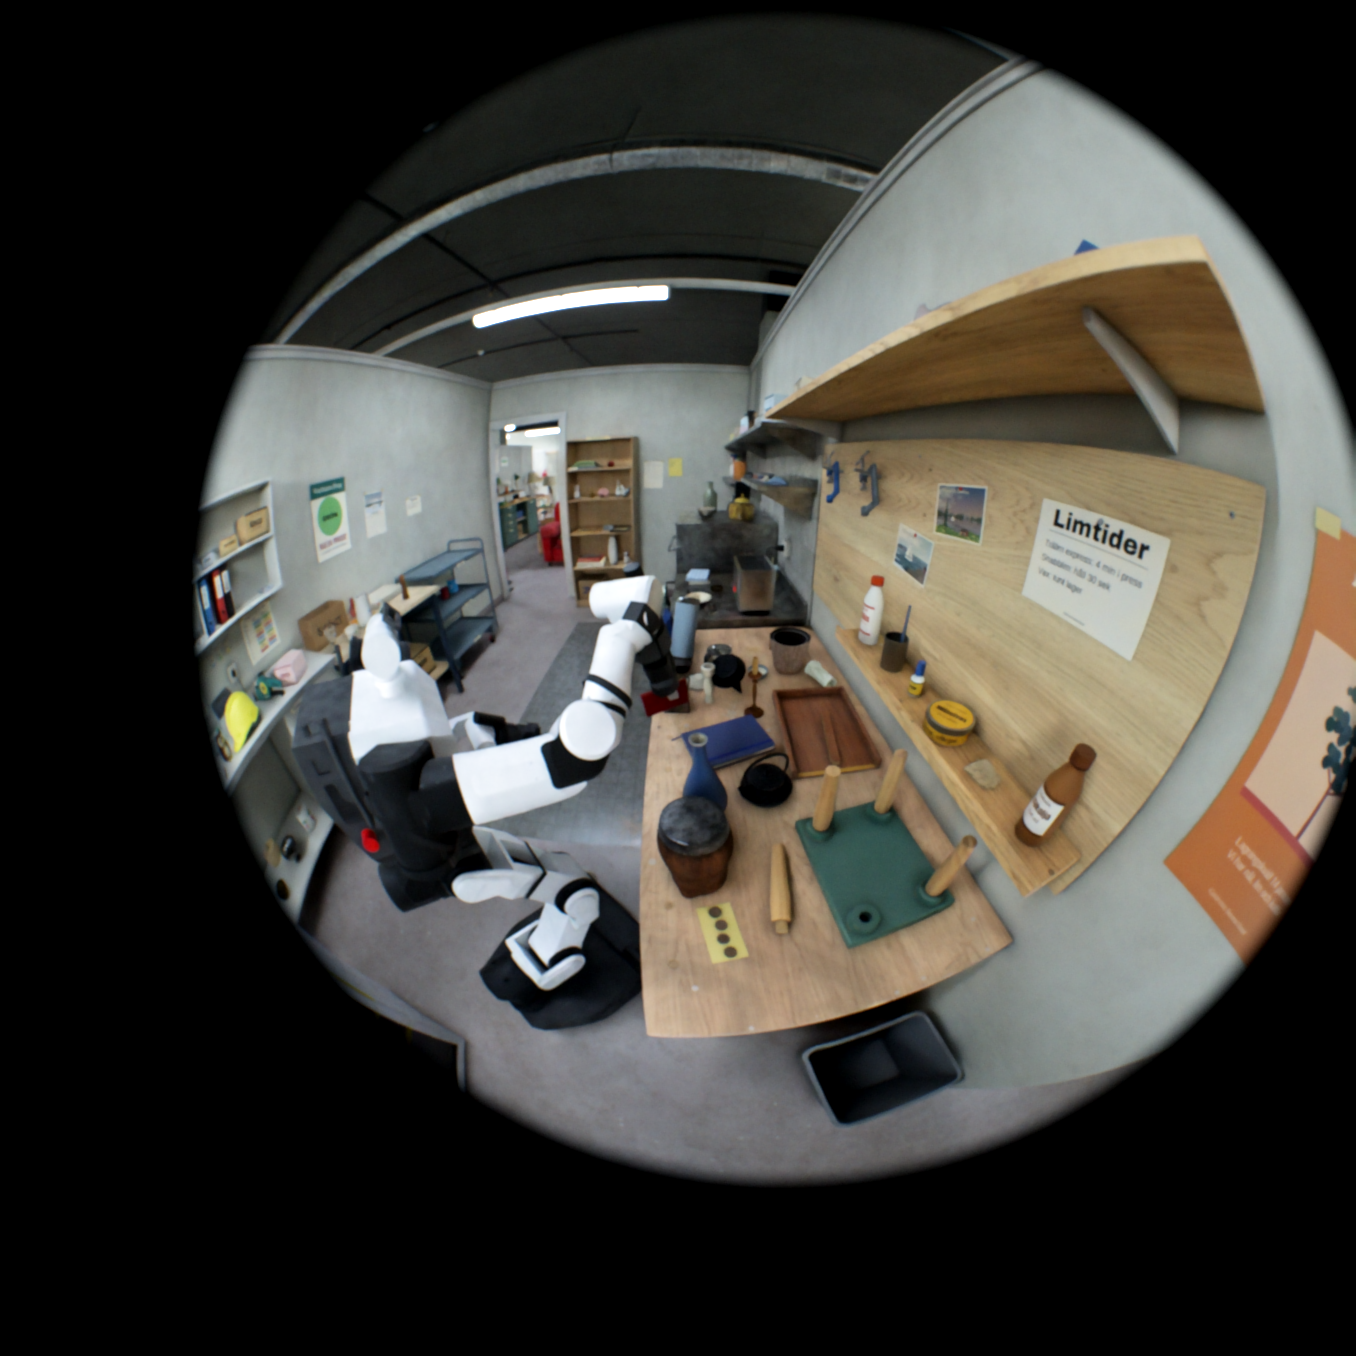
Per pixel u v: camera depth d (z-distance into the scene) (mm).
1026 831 344
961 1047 310
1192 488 200
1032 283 158
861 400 757
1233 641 165
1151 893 174
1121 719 298
